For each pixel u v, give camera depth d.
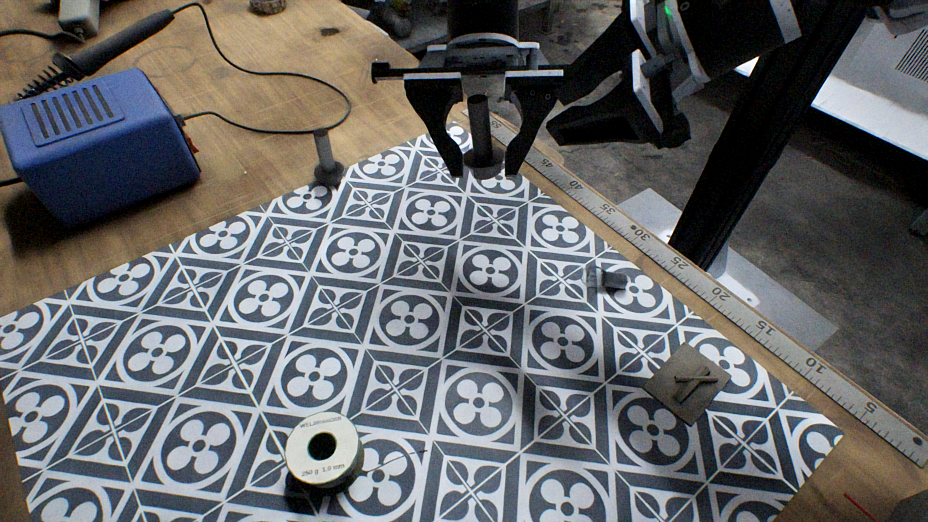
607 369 0.450
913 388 1.354
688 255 0.812
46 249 0.524
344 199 0.580
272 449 0.399
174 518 0.366
